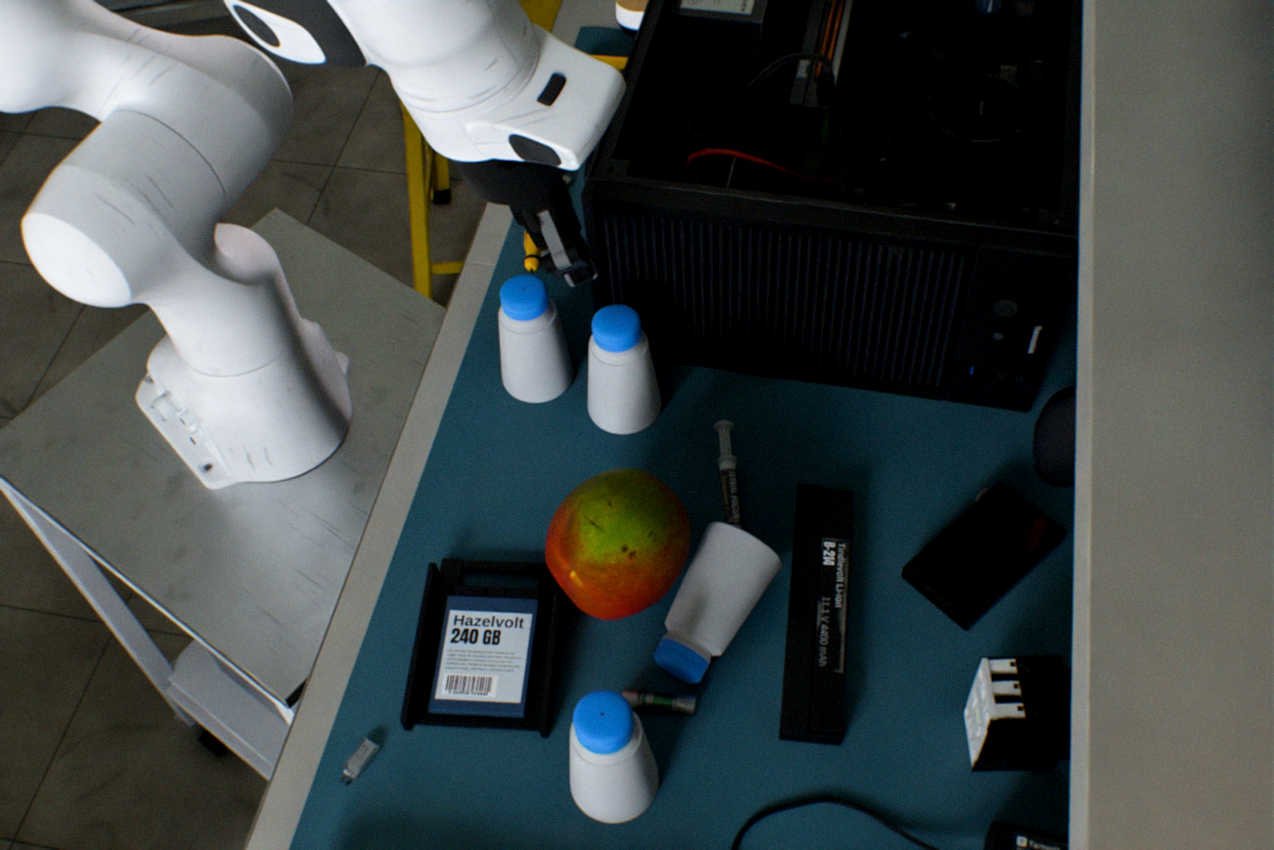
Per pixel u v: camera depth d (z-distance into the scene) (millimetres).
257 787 1847
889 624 999
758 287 1059
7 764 1886
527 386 1122
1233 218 438
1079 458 402
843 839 906
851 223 985
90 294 990
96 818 1833
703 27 1175
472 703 965
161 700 1932
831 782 930
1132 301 420
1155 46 490
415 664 978
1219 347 407
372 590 1041
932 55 1307
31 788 1863
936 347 1068
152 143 997
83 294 991
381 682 992
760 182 1255
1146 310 417
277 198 2533
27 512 1381
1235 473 380
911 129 1274
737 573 965
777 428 1109
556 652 985
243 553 1233
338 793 944
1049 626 991
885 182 1235
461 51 729
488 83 754
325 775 952
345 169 2570
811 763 938
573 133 763
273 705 1626
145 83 1011
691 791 931
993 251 968
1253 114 466
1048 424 1013
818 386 1133
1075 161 1016
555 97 769
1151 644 351
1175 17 499
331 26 730
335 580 1211
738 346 1122
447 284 2381
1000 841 871
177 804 1839
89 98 1037
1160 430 390
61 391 1358
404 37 713
